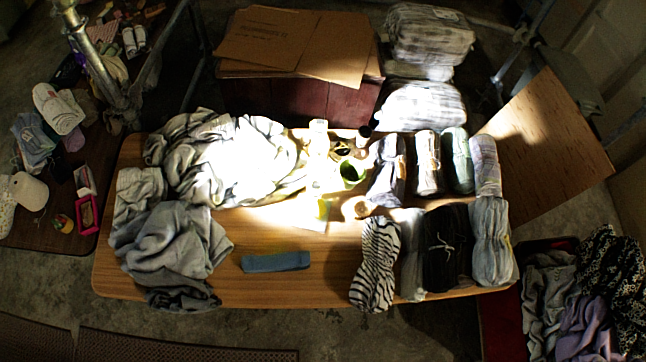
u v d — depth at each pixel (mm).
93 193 1229
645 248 1738
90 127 1424
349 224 1218
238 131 1274
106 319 1652
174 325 1680
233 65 1439
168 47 2770
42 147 1113
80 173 1239
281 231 1194
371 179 1280
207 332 1677
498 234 968
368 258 1076
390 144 1250
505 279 901
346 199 1266
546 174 1474
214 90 2509
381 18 3101
